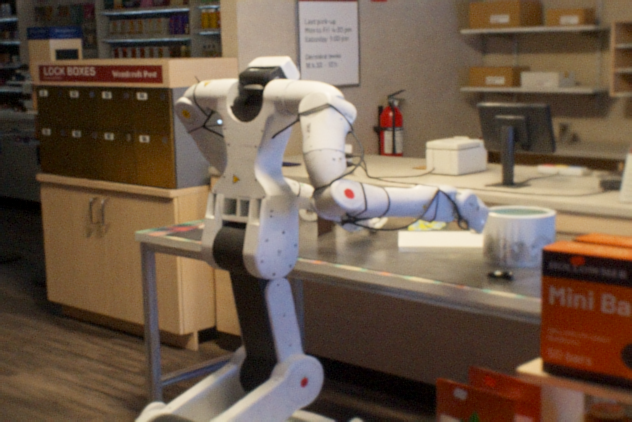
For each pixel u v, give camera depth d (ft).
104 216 15.256
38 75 15.967
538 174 12.606
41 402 12.697
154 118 14.189
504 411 4.774
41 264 20.648
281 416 8.676
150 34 24.177
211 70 14.359
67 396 12.883
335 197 7.518
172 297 14.413
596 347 5.097
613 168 17.383
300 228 11.138
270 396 8.560
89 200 15.230
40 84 15.963
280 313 8.728
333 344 13.109
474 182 12.081
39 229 24.567
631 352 4.983
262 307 8.662
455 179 12.372
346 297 12.849
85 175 15.470
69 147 15.671
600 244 5.313
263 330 8.759
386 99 17.053
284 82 8.319
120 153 14.818
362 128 16.694
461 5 18.270
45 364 14.194
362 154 7.806
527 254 8.980
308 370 8.865
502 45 18.574
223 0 14.734
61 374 13.744
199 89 8.933
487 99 18.937
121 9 24.643
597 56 17.296
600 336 5.075
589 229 10.460
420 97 17.685
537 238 8.968
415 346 12.202
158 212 14.374
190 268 14.412
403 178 12.582
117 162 14.895
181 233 11.040
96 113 15.081
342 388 12.884
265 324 8.713
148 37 24.100
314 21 15.623
